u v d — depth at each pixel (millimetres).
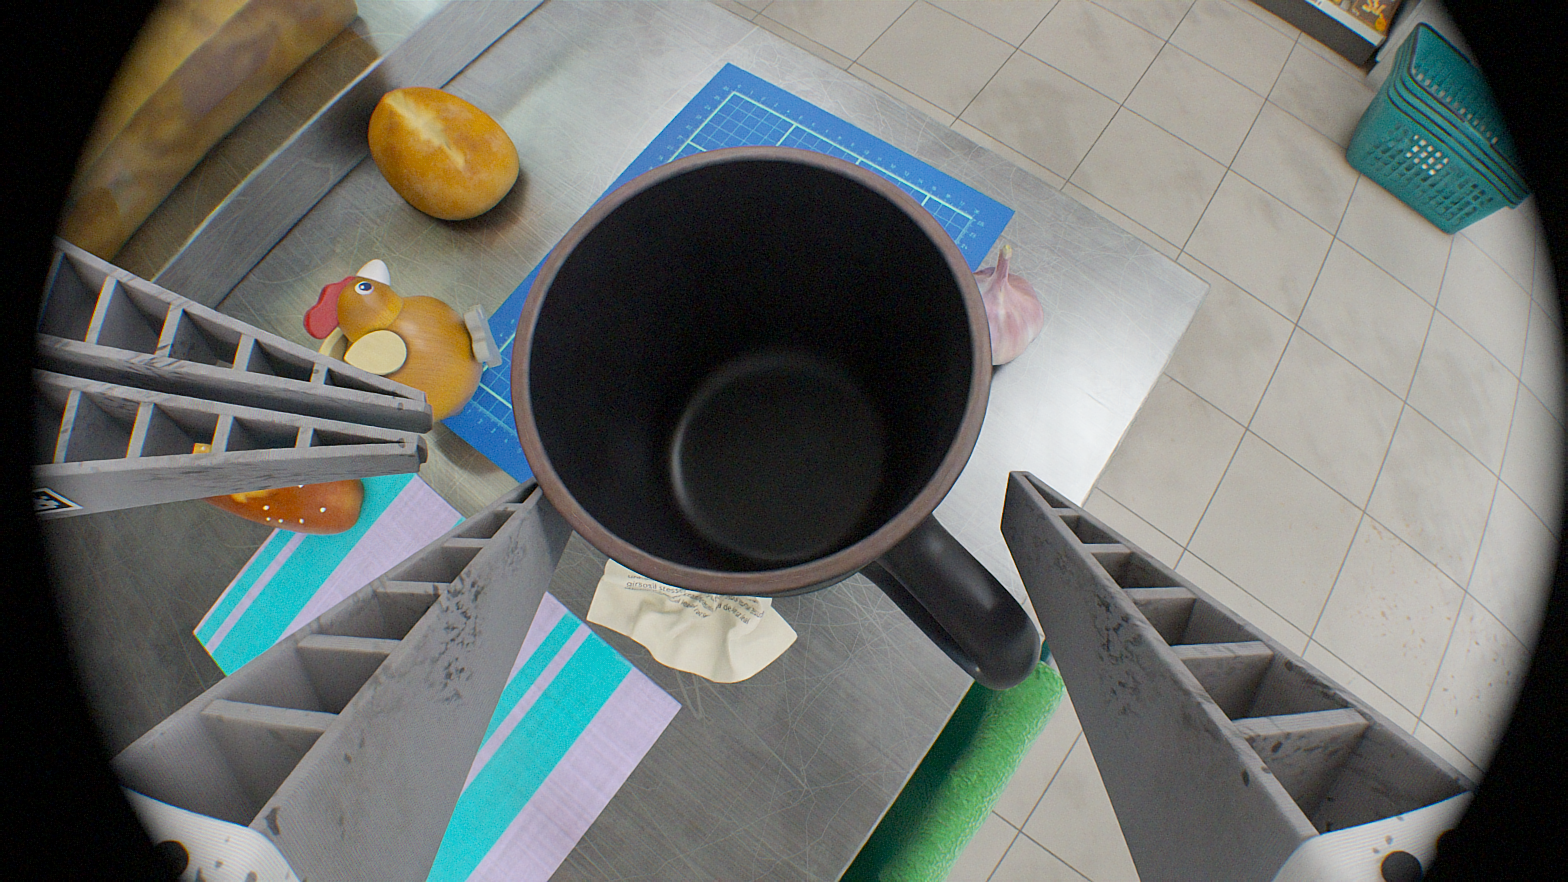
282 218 399
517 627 107
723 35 455
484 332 328
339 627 81
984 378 116
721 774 309
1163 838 72
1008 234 401
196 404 102
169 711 314
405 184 377
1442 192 1371
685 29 458
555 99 439
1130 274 392
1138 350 376
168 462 97
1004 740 388
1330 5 1530
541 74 447
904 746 312
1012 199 409
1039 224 403
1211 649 77
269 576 337
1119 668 86
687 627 319
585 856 297
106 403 97
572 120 433
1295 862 50
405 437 120
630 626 330
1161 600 88
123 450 110
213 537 346
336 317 289
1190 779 68
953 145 422
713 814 303
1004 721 394
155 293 102
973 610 113
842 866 295
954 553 118
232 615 330
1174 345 377
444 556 100
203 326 110
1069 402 366
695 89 439
